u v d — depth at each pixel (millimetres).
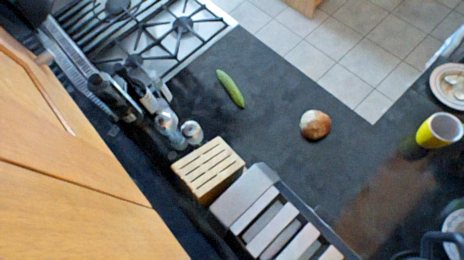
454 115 907
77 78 864
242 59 1091
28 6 772
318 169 881
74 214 210
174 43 1173
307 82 1016
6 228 140
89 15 1300
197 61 1110
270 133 949
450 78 956
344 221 811
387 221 798
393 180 843
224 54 1110
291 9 2364
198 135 770
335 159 888
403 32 2144
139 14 1213
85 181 279
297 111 973
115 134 671
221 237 673
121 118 956
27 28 750
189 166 689
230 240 649
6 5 737
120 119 1038
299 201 683
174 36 1183
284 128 951
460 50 1283
